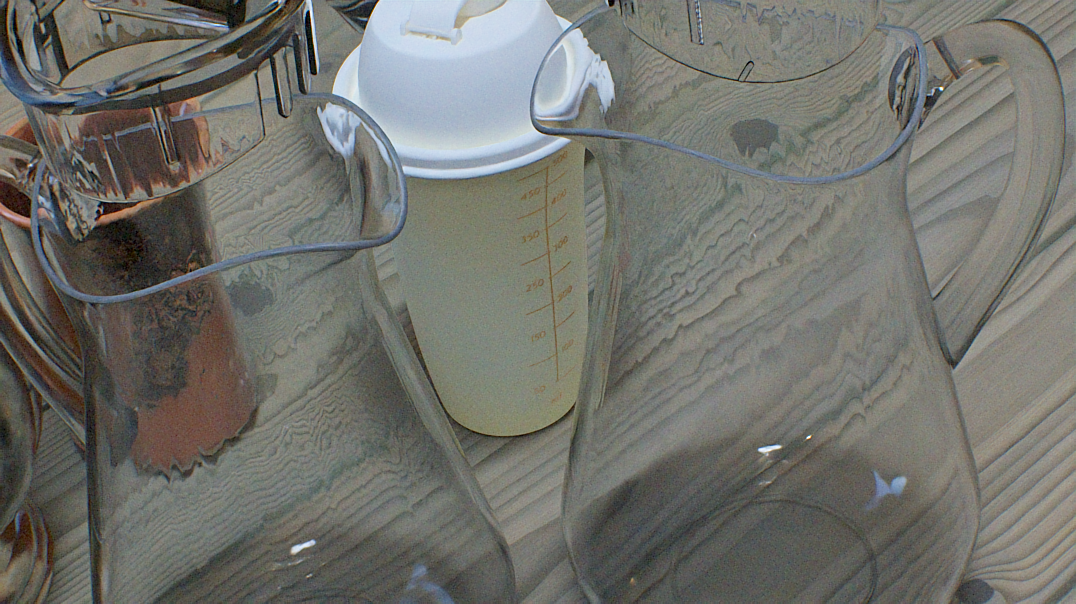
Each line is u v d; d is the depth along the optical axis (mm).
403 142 804
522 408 892
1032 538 838
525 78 793
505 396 885
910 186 1002
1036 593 818
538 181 813
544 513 873
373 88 803
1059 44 1072
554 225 836
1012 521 846
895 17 1101
